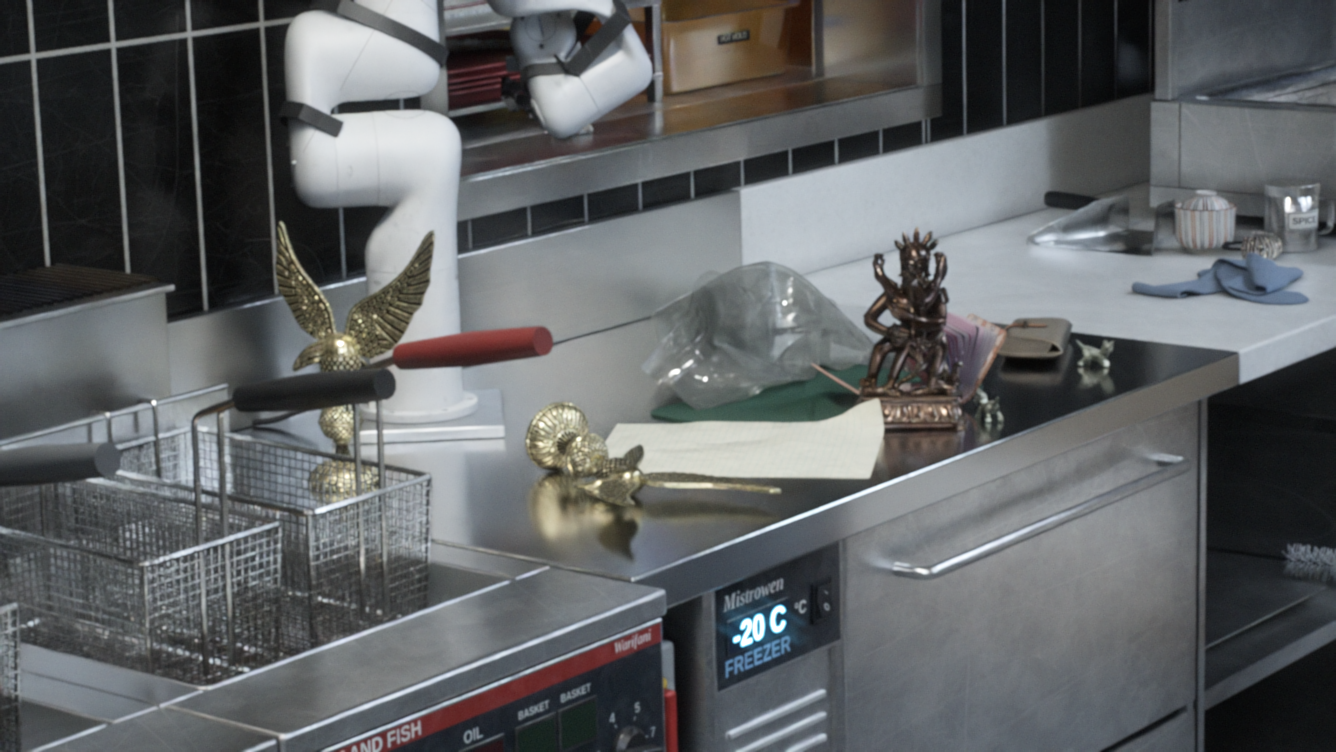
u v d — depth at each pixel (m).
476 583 2.707
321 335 3.002
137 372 2.935
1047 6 4.464
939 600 3.116
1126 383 3.354
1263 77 4.532
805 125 4.009
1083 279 3.946
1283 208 4.075
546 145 3.743
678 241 3.810
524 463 3.080
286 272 3.013
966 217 4.316
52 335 2.848
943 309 3.157
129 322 2.920
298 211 3.320
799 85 4.242
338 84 3.168
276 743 2.284
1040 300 3.819
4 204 3.004
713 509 2.886
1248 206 4.258
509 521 2.865
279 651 2.582
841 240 4.083
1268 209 4.094
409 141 3.163
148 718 2.334
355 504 2.625
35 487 2.749
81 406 2.885
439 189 3.174
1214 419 4.141
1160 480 3.360
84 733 2.308
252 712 2.341
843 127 4.076
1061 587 3.303
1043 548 3.265
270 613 2.566
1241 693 4.194
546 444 3.015
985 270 4.025
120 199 3.121
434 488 2.993
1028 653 3.265
